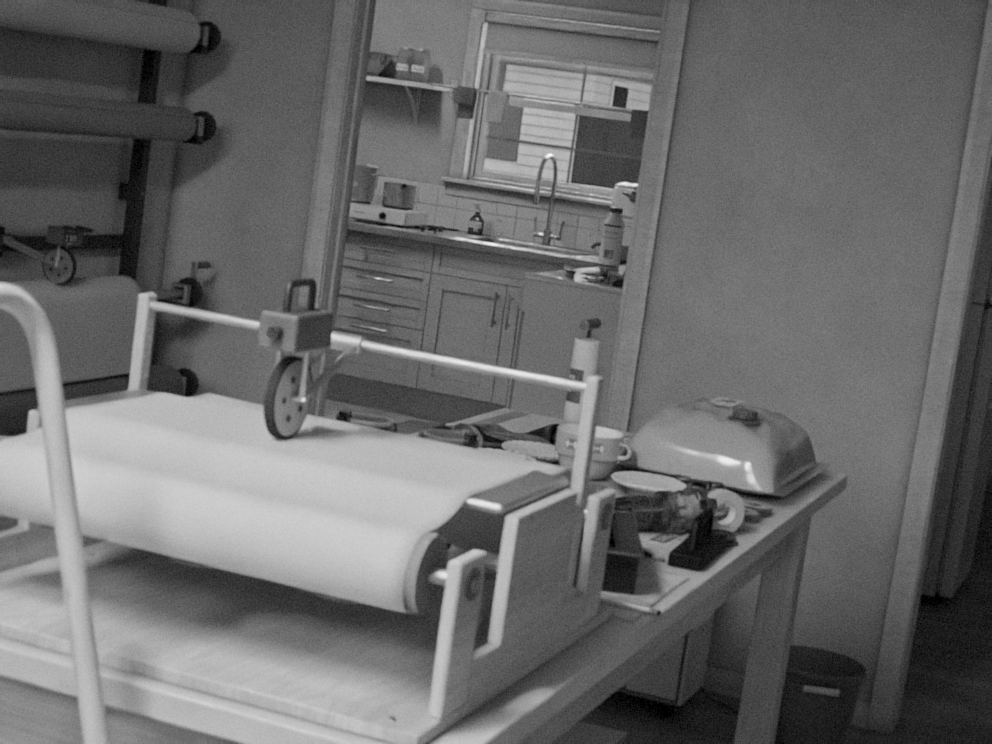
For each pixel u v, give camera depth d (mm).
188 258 5672
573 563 2148
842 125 4922
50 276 4717
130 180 5368
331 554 1837
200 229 5649
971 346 6428
